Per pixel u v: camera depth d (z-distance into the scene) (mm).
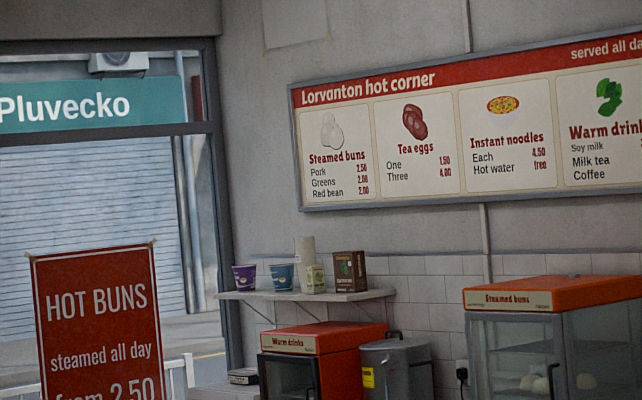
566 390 4431
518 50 4988
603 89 4731
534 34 4969
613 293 4559
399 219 5581
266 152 6208
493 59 5103
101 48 6112
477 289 4683
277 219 6185
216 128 6423
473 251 5271
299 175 6009
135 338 6176
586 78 4783
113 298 6123
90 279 6065
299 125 5987
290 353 5555
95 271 6079
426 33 5383
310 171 5955
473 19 5189
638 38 4605
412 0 5427
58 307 5976
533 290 4491
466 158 5246
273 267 5929
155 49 6263
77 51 6047
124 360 6142
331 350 5448
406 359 5286
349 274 5610
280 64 6083
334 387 5450
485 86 5144
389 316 5662
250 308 6390
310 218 6009
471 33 5202
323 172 5889
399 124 5511
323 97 5851
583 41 4780
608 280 4558
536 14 4954
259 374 5681
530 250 5052
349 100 5727
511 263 5130
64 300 5992
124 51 6194
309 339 5448
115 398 6111
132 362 6163
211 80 6418
